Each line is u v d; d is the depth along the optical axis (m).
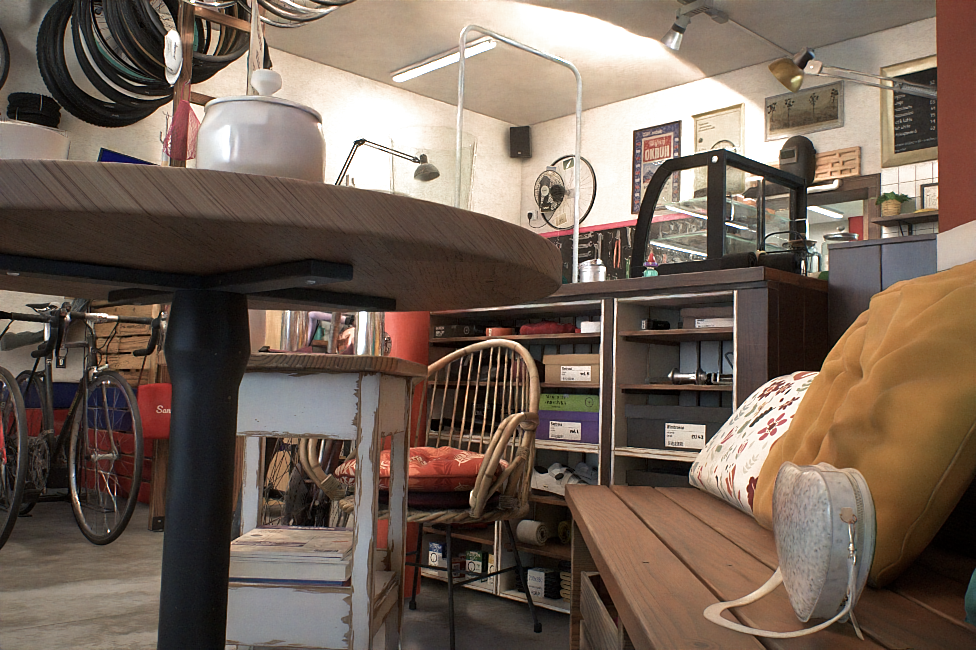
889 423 1.030
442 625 2.439
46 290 0.914
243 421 1.471
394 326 2.819
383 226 0.537
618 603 0.960
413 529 2.788
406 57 6.452
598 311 2.777
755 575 1.029
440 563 2.945
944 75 2.129
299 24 4.306
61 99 5.003
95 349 3.647
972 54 1.998
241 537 1.625
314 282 0.664
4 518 4.078
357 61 6.564
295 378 1.474
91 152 5.472
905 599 0.926
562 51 6.259
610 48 6.179
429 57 6.447
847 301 2.316
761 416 1.670
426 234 0.557
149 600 2.622
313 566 1.496
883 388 1.097
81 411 3.714
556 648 2.250
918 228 5.489
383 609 1.608
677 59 6.346
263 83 0.617
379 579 1.712
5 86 5.156
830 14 5.535
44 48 4.917
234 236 0.548
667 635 0.759
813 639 0.759
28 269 0.661
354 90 6.825
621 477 2.467
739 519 1.509
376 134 6.951
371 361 1.416
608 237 7.227
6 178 0.482
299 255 0.620
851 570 0.731
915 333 1.109
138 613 2.471
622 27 5.818
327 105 6.653
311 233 0.530
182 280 0.741
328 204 0.520
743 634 0.769
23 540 3.536
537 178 7.476
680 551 1.175
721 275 2.222
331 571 1.495
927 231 5.448
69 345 3.848
